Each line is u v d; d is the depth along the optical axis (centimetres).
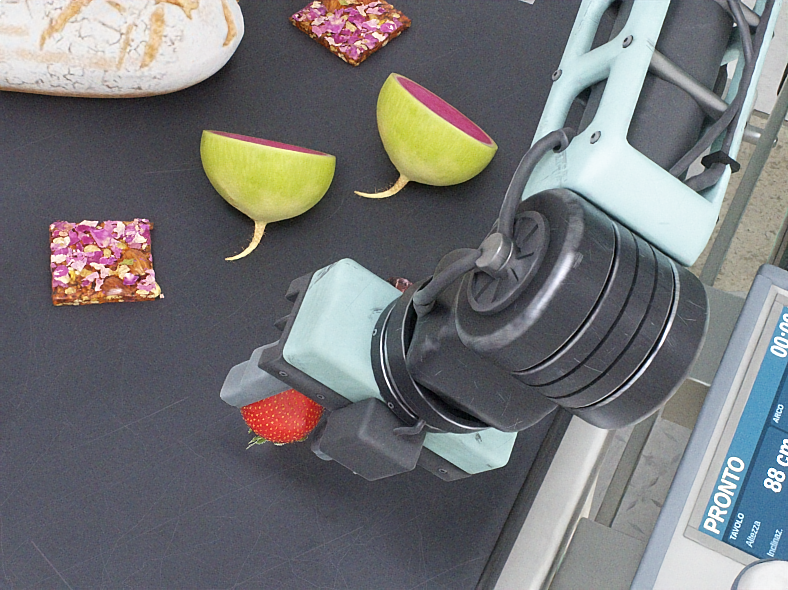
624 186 65.6
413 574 90.9
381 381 72.7
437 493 94.1
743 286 221.2
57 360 97.5
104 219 104.2
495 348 63.9
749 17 71.3
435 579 90.8
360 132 110.4
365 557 91.2
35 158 106.8
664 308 64.4
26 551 89.9
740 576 92.6
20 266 101.5
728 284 221.2
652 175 66.1
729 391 108.3
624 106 66.2
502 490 94.8
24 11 105.9
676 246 67.1
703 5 70.4
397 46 115.6
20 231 103.1
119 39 106.4
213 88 111.8
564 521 100.5
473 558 92.0
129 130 108.9
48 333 98.6
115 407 95.8
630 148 65.6
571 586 99.2
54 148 107.5
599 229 63.7
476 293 65.8
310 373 74.1
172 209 105.1
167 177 106.7
